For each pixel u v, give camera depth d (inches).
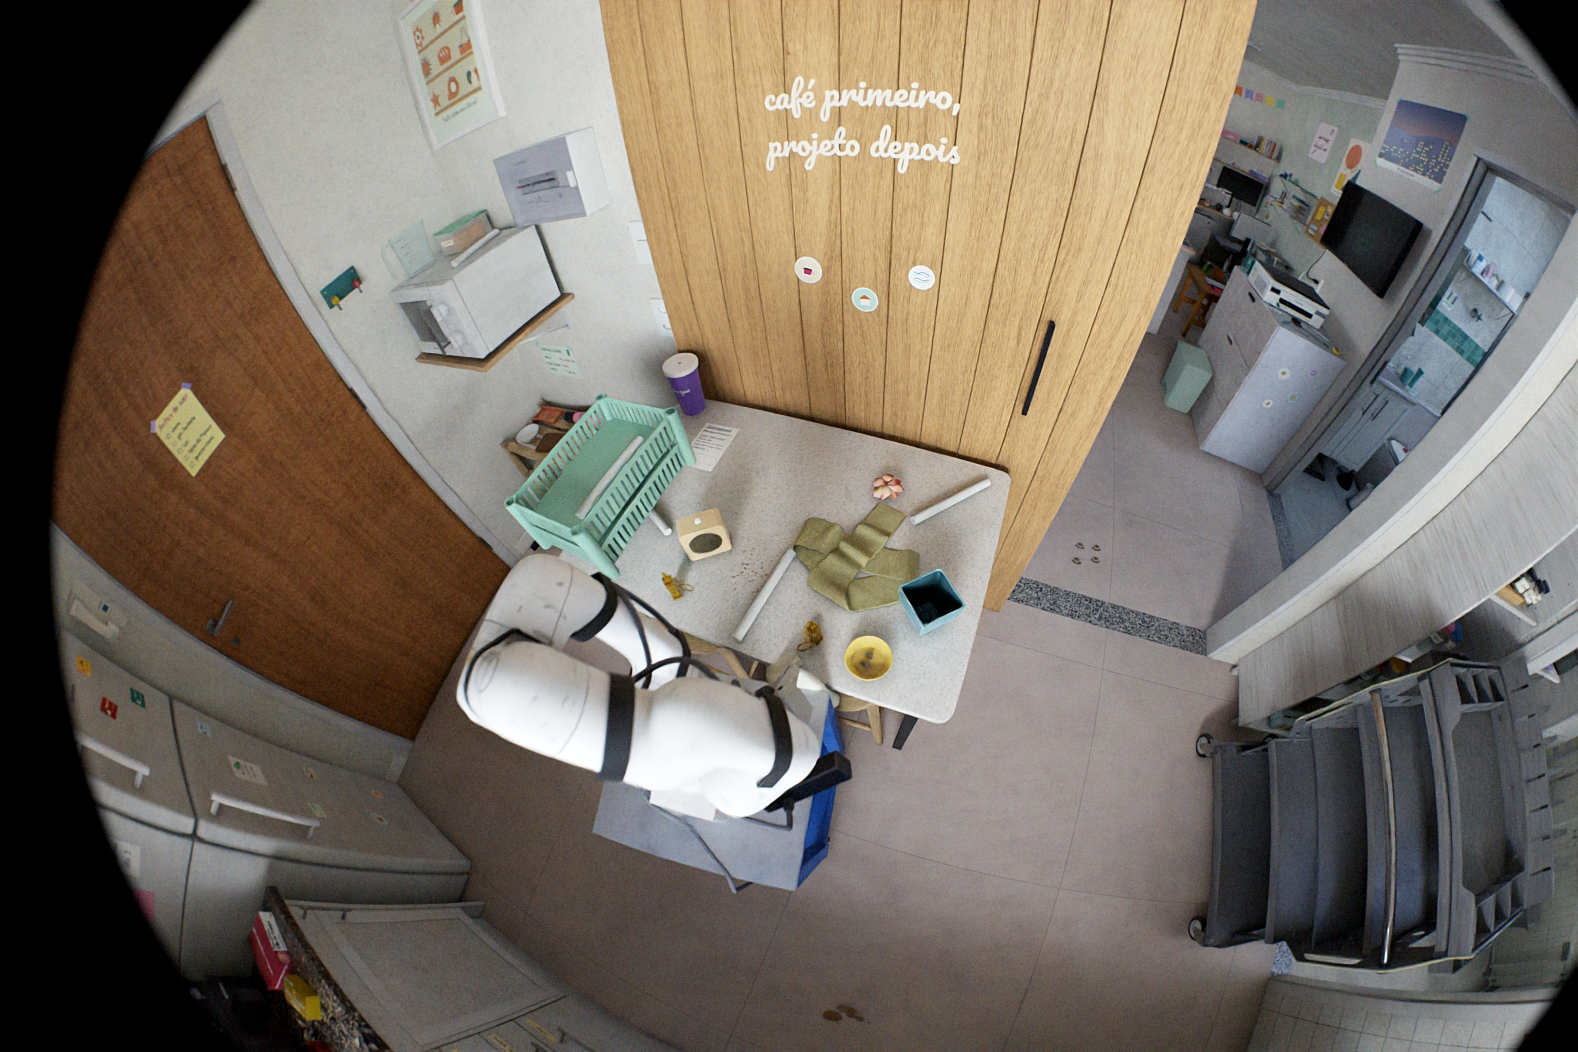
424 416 44.41
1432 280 33.46
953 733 57.03
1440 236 27.98
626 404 34.33
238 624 20.50
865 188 26.11
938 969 39.87
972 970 39.64
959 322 32.77
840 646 32.63
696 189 28.68
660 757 12.33
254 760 17.73
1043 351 31.01
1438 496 25.04
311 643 31.38
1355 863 26.33
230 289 12.43
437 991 17.41
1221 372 81.71
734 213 29.95
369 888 22.80
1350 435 73.21
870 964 40.29
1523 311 10.97
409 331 37.77
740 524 38.28
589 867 44.13
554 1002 27.24
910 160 23.67
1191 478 83.61
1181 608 67.14
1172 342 114.78
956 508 39.67
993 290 29.68
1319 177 88.23
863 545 37.10
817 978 39.02
